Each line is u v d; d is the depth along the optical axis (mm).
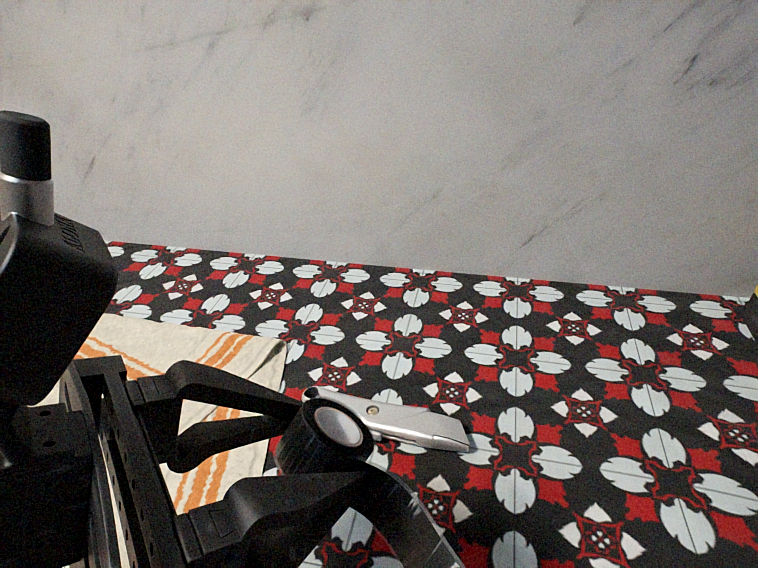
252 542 210
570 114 502
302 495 200
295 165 598
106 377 239
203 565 171
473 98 512
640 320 551
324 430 248
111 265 148
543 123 512
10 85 622
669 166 511
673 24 446
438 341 535
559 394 472
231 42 532
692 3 437
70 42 573
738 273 561
